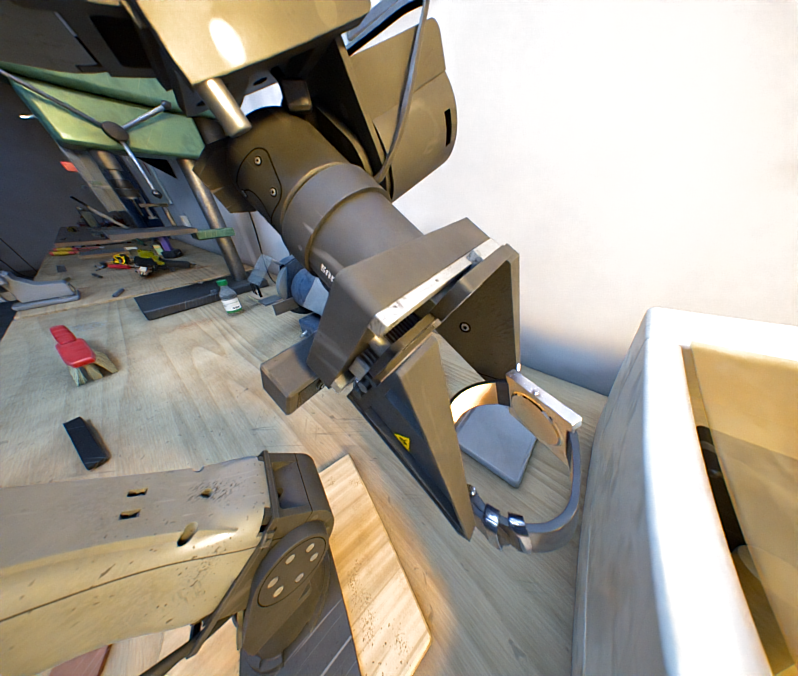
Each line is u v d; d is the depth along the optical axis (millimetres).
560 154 364
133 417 498
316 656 223
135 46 105
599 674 153
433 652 232
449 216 513
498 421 410
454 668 226
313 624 232
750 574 148
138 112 819
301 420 446
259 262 1403
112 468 412
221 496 169
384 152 131
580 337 441
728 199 299
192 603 154
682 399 176
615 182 341
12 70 697
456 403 157
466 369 531
